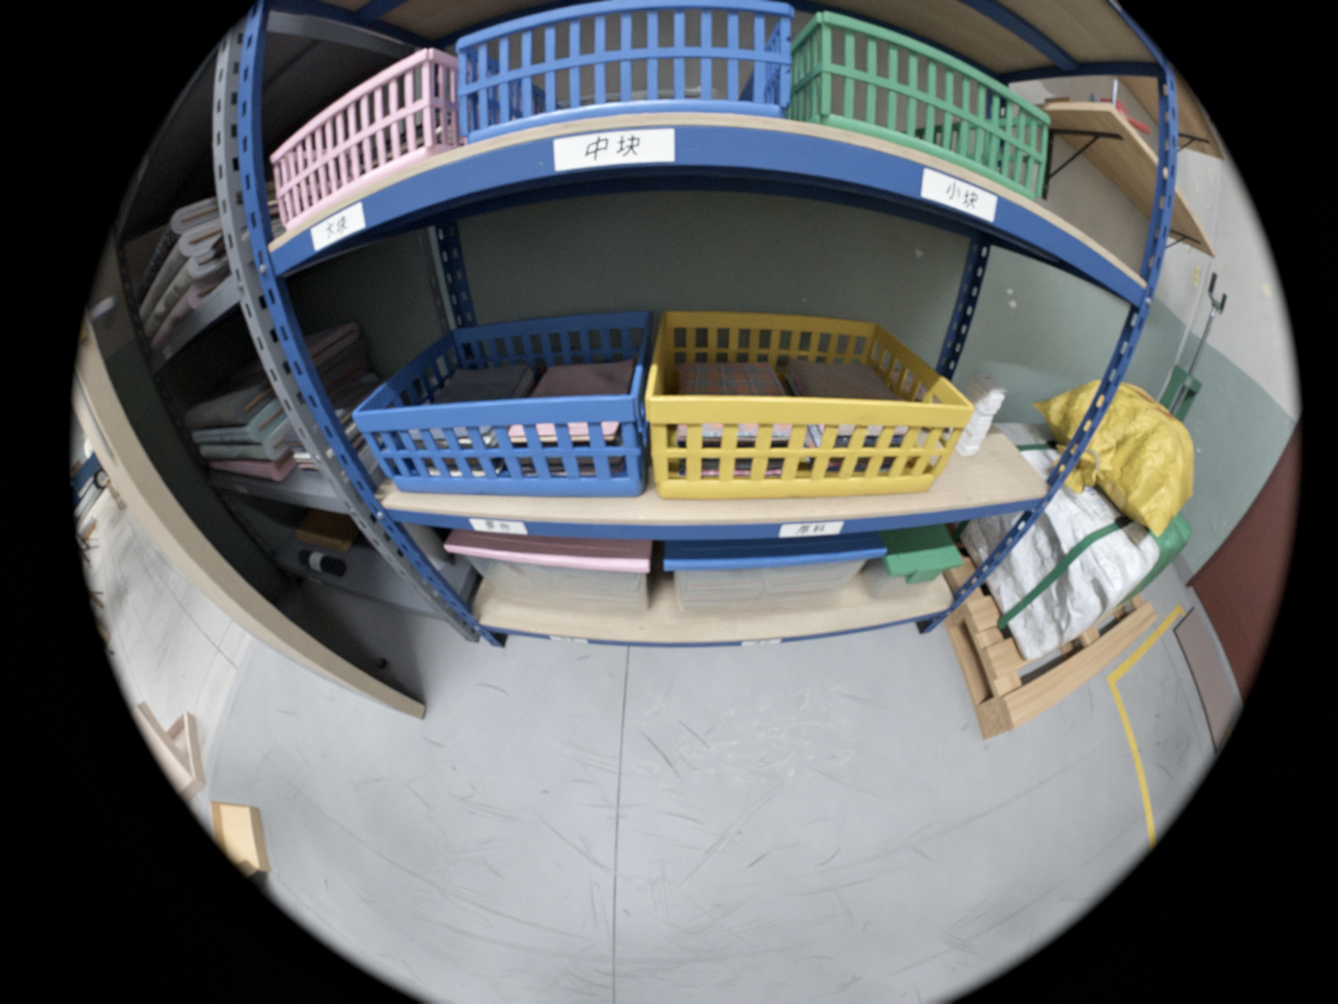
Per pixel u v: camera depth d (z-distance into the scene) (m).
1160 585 0.573
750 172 0.347
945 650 0.706
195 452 0.373
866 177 0.196
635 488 0.435
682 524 0.426
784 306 0.690
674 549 0.579
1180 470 0.280
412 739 0.503
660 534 0.437
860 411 0.356
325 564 0.651
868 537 0.587
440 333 0.695
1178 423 0.343
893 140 0.186
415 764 0.456
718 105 0.182
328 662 0.349
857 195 0.529
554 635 0.670
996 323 0.672
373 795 0.348
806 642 0.785
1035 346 0.696
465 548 0.558
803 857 0.369
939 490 0.448
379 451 0.385
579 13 0.124
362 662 0.621
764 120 0.177
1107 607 0.339
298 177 0.153
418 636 0.730
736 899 0.305
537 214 0.562
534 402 0.350
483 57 0.139
